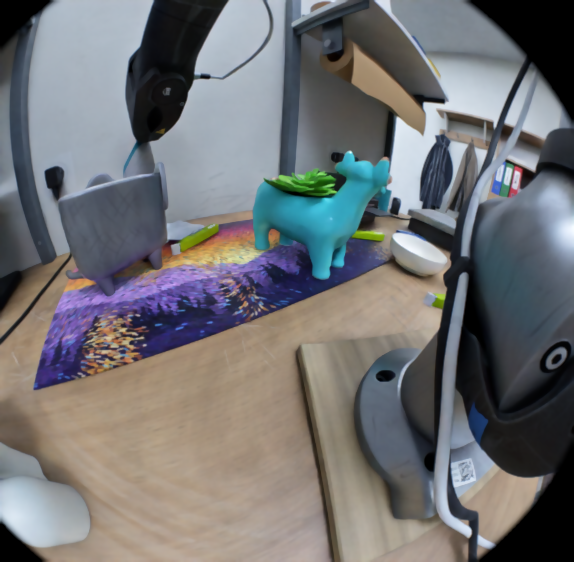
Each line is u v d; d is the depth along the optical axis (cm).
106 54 13.9
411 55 19.8
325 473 7.1
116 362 12.9
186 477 7.3
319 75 36.4
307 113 42.8
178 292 20.9
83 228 13.7
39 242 23.9
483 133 73.8
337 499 5.6
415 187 164.4
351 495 5.7
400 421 7.2
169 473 7.3
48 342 12.8
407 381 8.3
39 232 23.2
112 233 16.5
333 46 21.3
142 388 11.7
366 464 7.0
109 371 12.2
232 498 6.6
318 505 6.1
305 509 6.0
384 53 23.9
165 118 17.4
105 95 19.7
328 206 19.8
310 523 5.3
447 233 36.6
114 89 20.0
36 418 6.8
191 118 31.8
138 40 15.1
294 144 43.3
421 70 24.0
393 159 173.4
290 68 30.4
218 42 22.4
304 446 9.2
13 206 18.5
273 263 26.8
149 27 6.0
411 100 34.0
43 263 26.1
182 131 32.6
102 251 16.1
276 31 24.2
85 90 16.6
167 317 17.7
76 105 17.5
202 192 42.6
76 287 20.7
